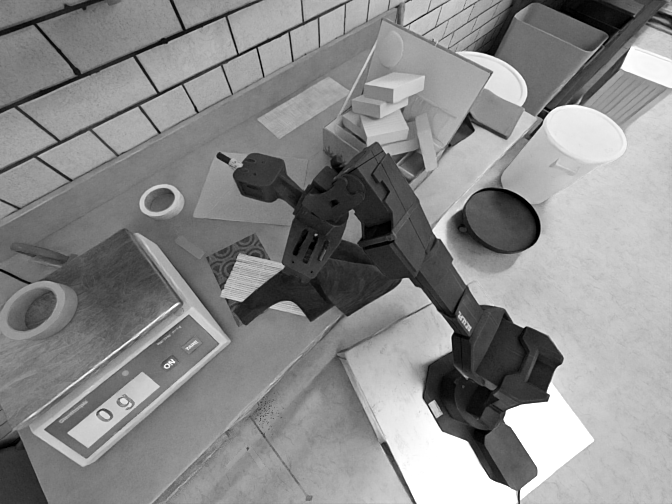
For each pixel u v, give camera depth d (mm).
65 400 421
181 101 659
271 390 1299
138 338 444
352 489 1152
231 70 694
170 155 707
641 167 1955
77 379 407
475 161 759
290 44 763
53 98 495
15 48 425
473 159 762
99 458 459
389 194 209
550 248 1660
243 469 1170
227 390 507
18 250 537
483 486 575
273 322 561
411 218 225
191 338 485
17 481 983
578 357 1398
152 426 480
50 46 449
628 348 1424
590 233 1712
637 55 1869
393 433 610
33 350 422
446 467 587
